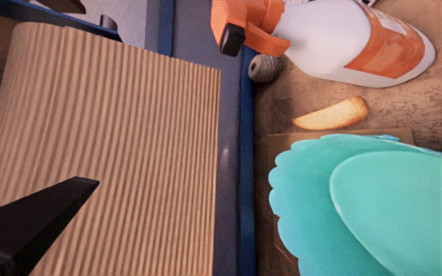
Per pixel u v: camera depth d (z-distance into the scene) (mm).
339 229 220
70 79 149
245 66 462
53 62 148
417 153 173
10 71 149
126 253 149
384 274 185
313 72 165
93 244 142
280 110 366
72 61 151
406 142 182
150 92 171
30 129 139
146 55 175
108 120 155
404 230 178
